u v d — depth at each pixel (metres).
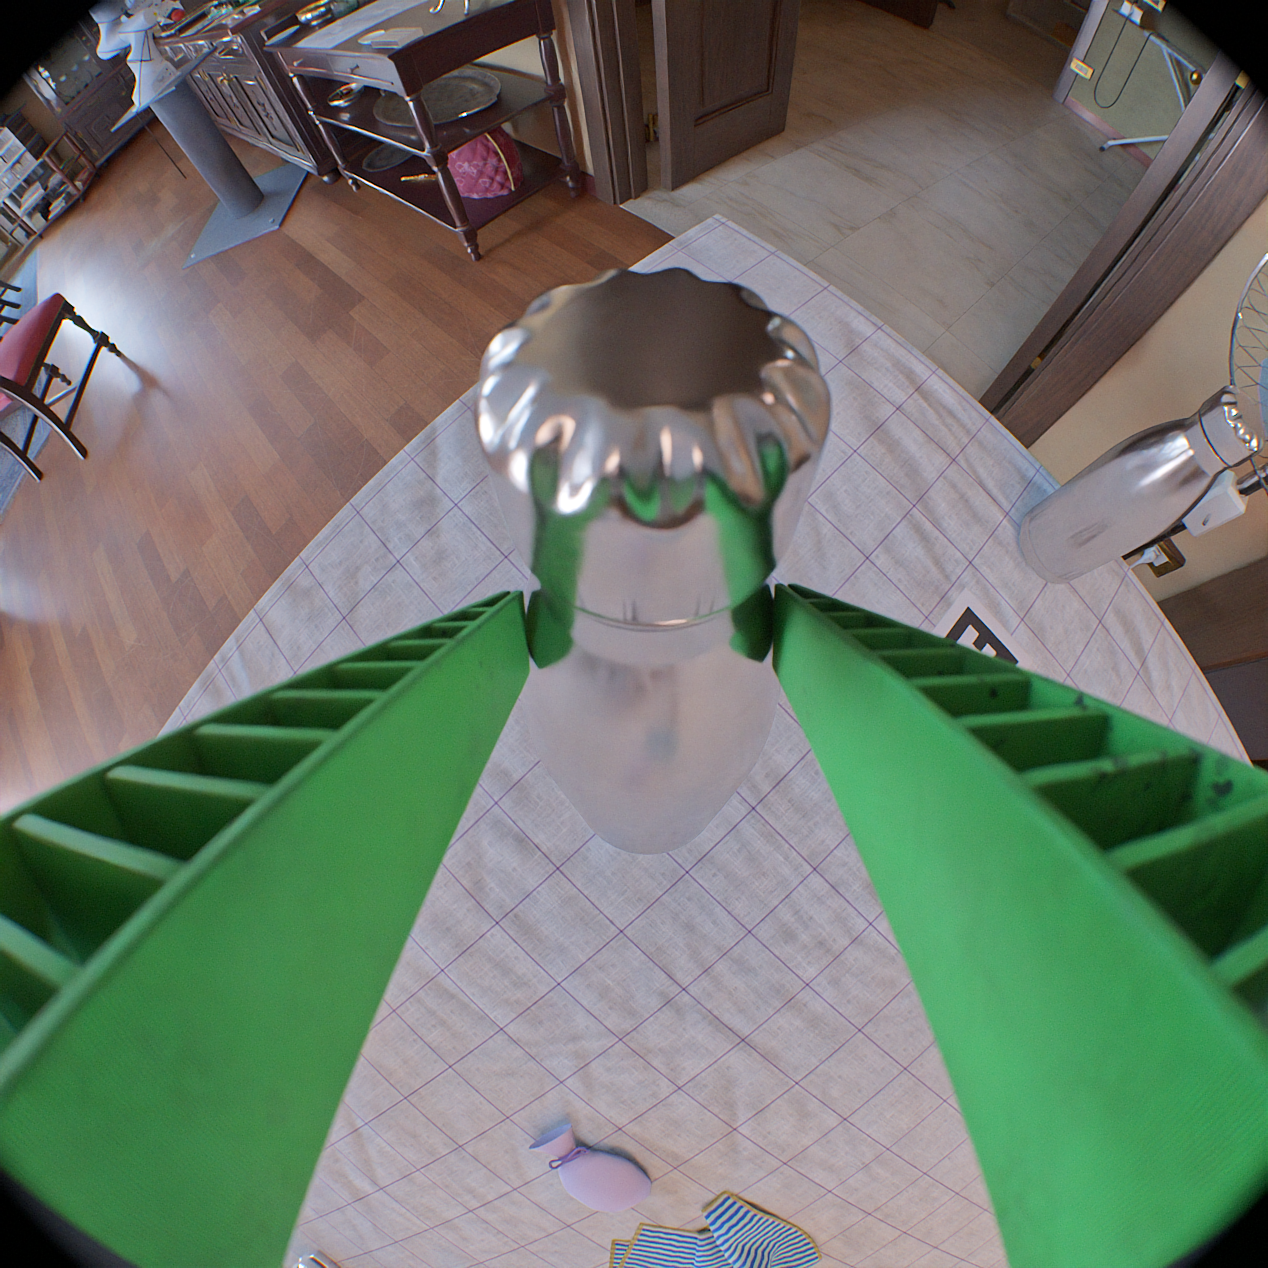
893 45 1.657
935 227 1.381
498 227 1.452
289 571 0.468
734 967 0.393
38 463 1.504
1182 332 0.533
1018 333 1.300
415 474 0.474
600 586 0.070
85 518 1.408
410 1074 0.388
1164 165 0.398
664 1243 0.341
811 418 0.060
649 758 0.116
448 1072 0.388
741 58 1.063
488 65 1.123
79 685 1.302
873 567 0.437
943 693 0.052
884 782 0.054
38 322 1.048
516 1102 0.380
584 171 1.385
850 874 0.400
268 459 1.362
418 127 0.920
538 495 0.059
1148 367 0.643
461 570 0.456
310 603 0.461
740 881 0.405
